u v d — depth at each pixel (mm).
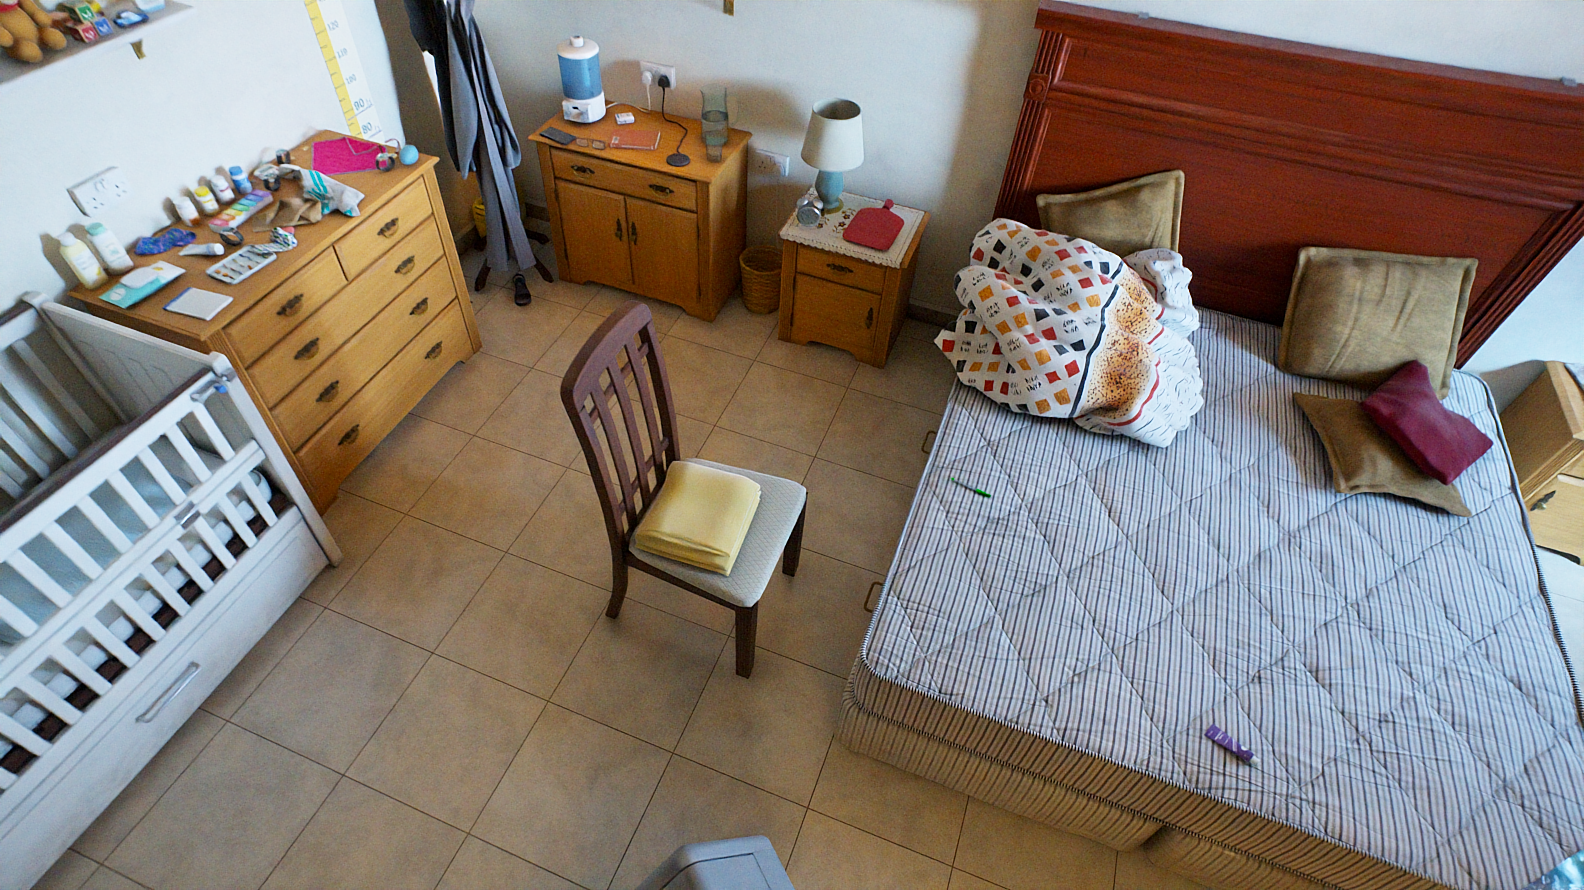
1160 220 3051
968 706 2128
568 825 2366
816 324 3649
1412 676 2220
